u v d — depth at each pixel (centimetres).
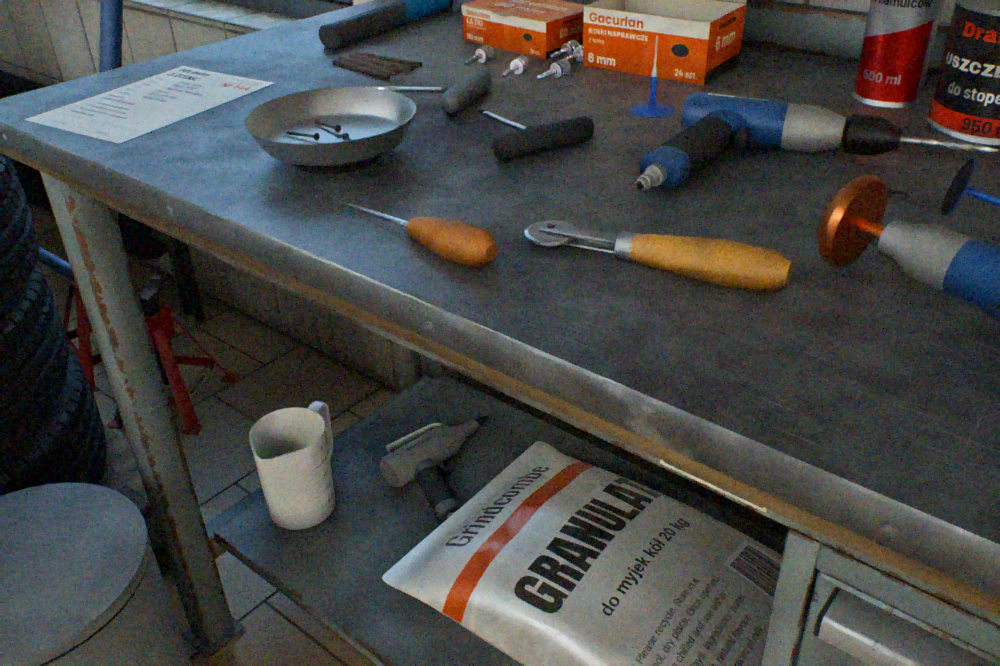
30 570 99.1
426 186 73.2
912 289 57.1
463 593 111.7
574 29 105.4
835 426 45.7
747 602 106.3
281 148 72.3
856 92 88.6
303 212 69.6
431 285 59.2
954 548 39.9
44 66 239.6
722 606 105.1
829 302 56.0
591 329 54.1
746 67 98.9
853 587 51.0
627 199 70.0
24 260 123.0
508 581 109.7
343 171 76.1
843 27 98.9
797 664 56.5
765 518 143.3
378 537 129.3
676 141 71.9
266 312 219.7
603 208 68.7
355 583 122.1
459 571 113.8
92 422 142.9
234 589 150.7
